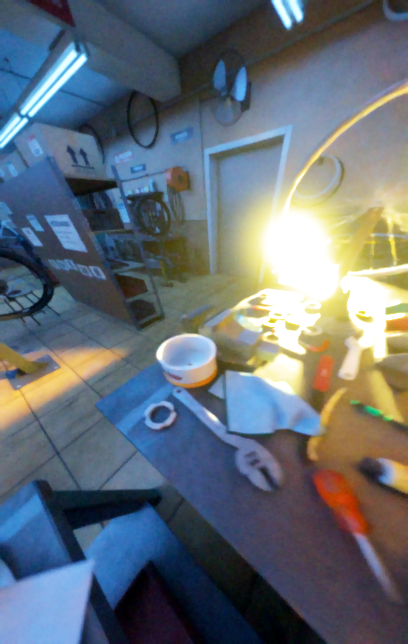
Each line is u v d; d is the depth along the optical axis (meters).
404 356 0.388
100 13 1.375
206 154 2.281
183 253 3.530
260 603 0.565
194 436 0.317
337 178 1.792
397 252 1.411
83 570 0.212
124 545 0.532
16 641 0.170
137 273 3.987
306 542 0.210
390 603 0.176
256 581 0.599
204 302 2.505
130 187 3.299
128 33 1.529
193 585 0.469
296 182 0.649
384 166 1.588
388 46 1.253
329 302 0.734
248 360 0.454
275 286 0.917
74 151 1.031
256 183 2.311
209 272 3.568
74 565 0.216
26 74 1.947
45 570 0.215
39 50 1.686
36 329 2.098
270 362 0.462
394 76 1.309
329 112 1.565
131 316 1.790
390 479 0.236
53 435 1.043
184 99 2.055
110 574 0.490
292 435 0.310
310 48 1.421
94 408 1.180
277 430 0.319
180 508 0.757
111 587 0.473
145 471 0.873
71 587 0.200
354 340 0.502
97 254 1.311
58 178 0.990
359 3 1.215
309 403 0.354
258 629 0.530
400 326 0.529
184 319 0.464
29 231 1.814
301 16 1.193
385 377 0.404
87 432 1.048
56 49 1.394
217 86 1.657
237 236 2.916
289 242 0.796
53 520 0.253
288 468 0.271
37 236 1.782
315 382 0.393
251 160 2.189
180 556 0.510
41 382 1.395
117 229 1.402
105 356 1.622
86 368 1.503
